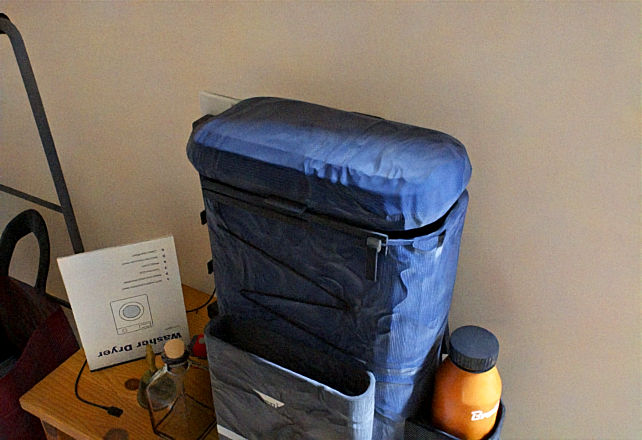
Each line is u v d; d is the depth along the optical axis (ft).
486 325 2.732
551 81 2.085
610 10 1.904
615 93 2.008
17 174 4.112
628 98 1.997
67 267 2.705
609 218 2.217
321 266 1.929
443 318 2.137
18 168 4.069
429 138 1.914
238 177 1.914
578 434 2.775
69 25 3.150
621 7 1.887
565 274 2.413
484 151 2.328
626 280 2.301
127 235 3.821
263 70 2.666
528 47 2.069
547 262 2.426
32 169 3.991
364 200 1.718
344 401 1.992
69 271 2.718
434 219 1.775
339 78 2.491
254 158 1.872
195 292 3.537
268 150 1.877
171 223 3.535
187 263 3.648
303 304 2.065
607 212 2.210
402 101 2.398
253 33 2.599
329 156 1.826
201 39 2.757
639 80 1.957
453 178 1.781
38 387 2.989
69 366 3.093
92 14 3.028
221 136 1.960
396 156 1.822
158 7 2.794
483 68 2.177
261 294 2.129
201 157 1.969
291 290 2.058
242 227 2.030
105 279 2.800
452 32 2.171
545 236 2.375
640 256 2.231
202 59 2.811
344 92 2.512
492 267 2.566
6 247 3.682
